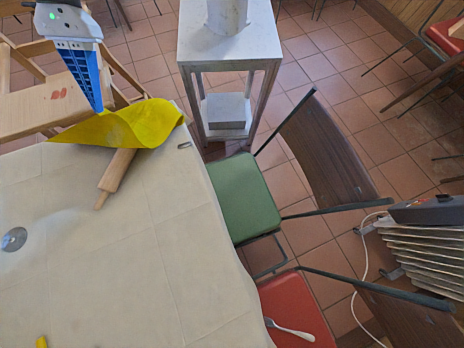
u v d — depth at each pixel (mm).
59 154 470
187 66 608
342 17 1835
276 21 1667
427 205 708
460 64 1040
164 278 371
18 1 606
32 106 544
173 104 529
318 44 1692
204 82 1521
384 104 1445
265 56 595
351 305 953
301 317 581
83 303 355
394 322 401
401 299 363
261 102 819
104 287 365
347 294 985
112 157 468
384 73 1564
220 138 1175
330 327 934
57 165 459
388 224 913
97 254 387
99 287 365
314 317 581
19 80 1523
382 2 1723
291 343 557
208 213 418
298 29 1767
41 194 432
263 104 835
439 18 1426
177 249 390
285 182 1210
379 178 1222
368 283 425
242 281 370
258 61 603
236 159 778
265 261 1041
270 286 613
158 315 349
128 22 1677
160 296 360
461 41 1049
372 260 1045
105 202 426
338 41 1707
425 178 1223
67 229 404
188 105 1436
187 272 375
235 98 1154
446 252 709
